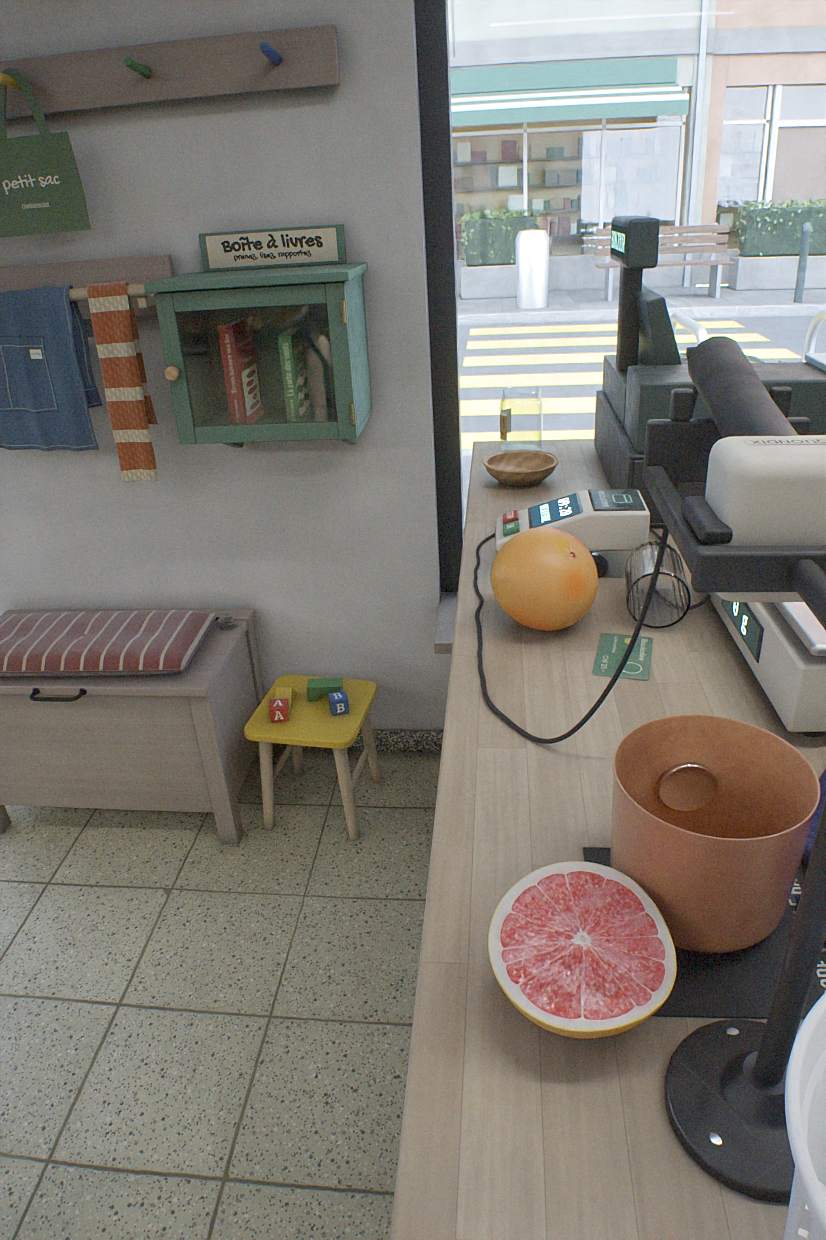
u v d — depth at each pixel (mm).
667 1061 432
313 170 1585
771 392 456
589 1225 361
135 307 1699
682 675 779
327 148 1565
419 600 2001
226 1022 1487
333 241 1606
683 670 787
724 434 419
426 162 1613
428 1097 422
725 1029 435
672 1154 387
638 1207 366
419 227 1616
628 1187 375
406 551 1944
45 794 1914
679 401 462
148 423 1741
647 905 465
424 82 1548
